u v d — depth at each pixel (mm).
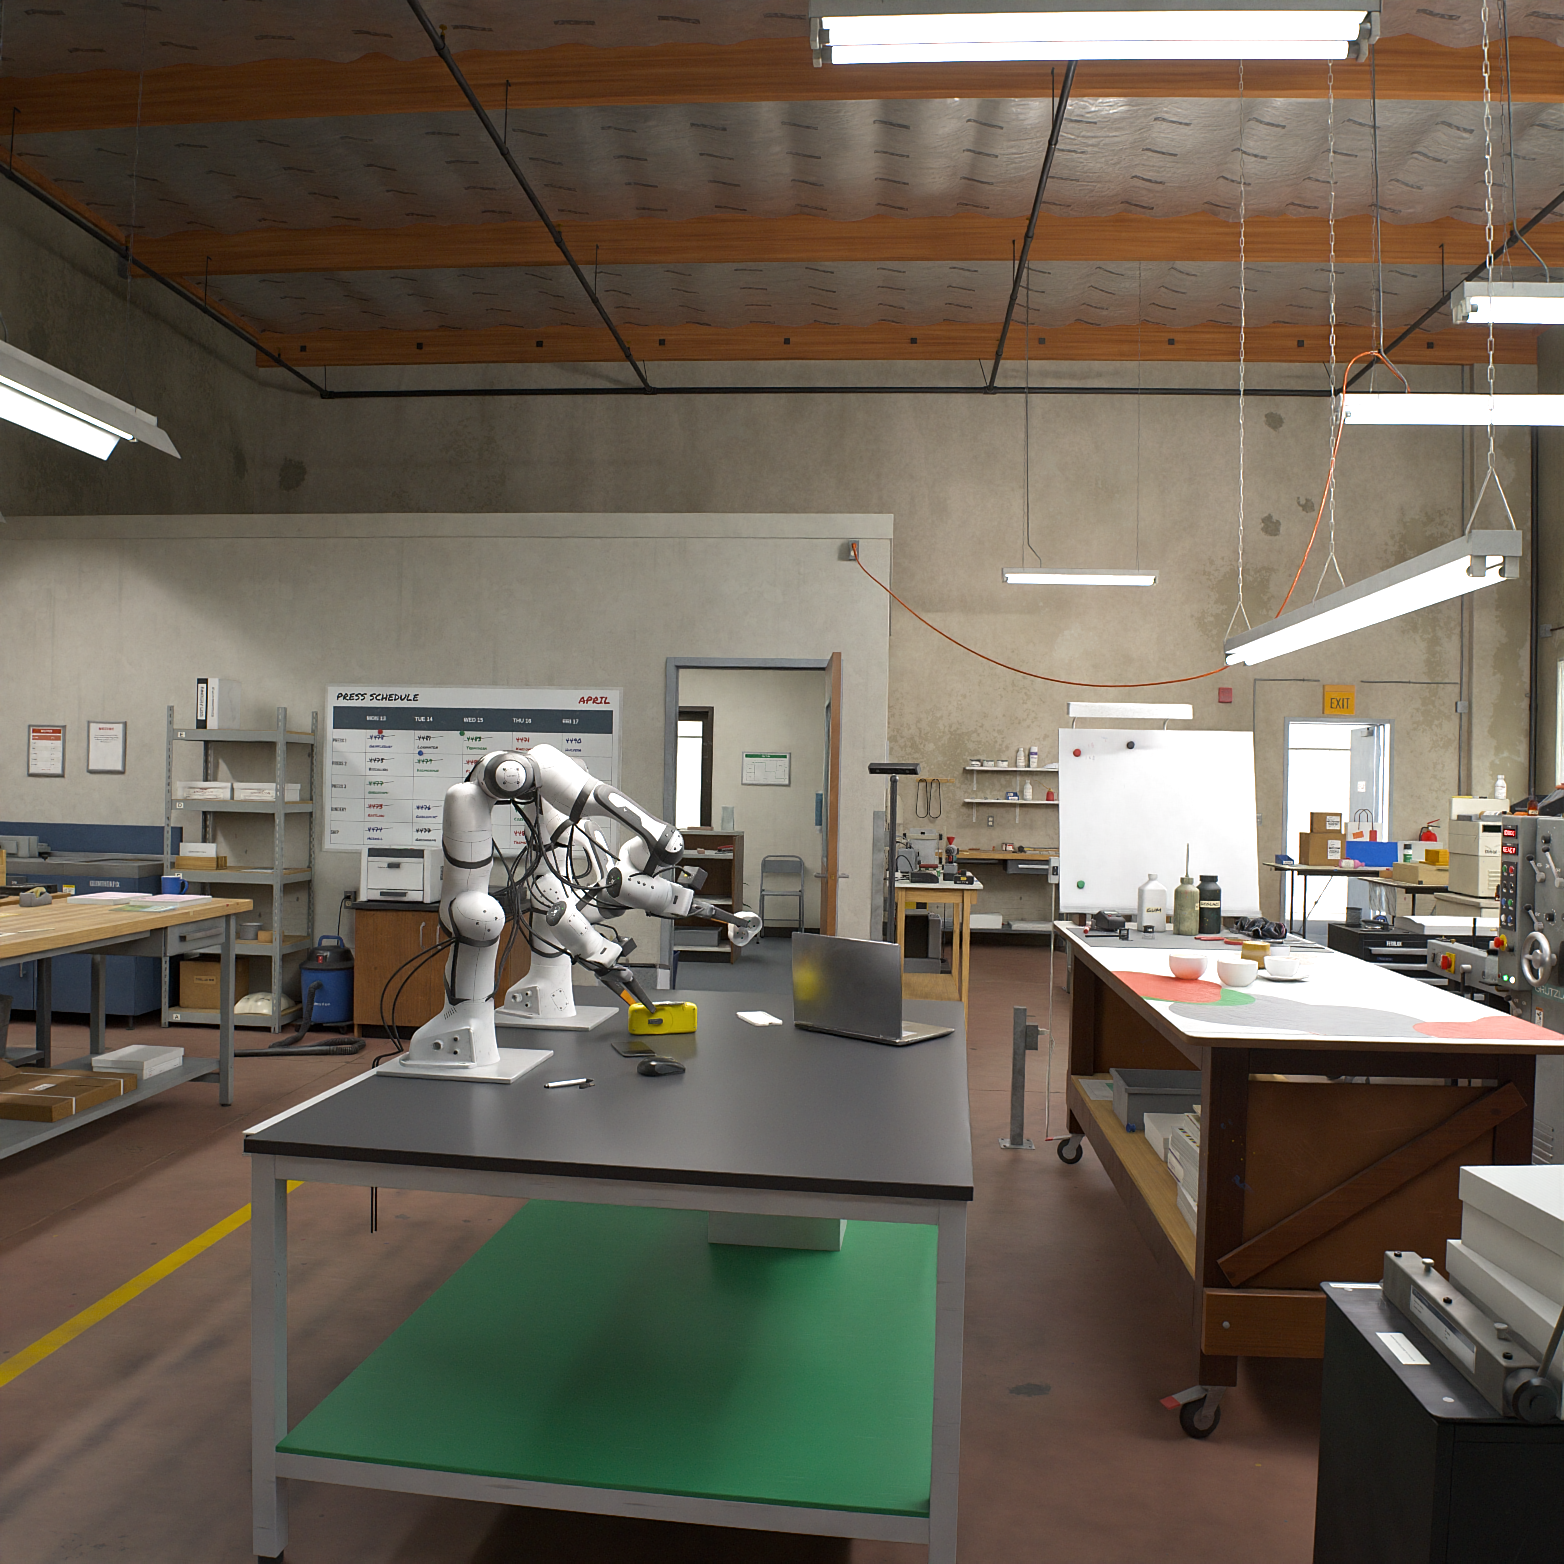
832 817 6591
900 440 12408
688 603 7596
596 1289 3137
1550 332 11598
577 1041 3303
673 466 12583
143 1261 3817
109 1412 2889
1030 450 12308
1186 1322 3568
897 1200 2191
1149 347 12147
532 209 9937
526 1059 3021
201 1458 2711
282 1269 2364
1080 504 12268
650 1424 2470
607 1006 3826
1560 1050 2743
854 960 3399
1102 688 12244
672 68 7616
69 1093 4747
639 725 7616
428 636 7721
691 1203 2237
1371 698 12041
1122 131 8537
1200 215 9754
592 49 7656
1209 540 12169
